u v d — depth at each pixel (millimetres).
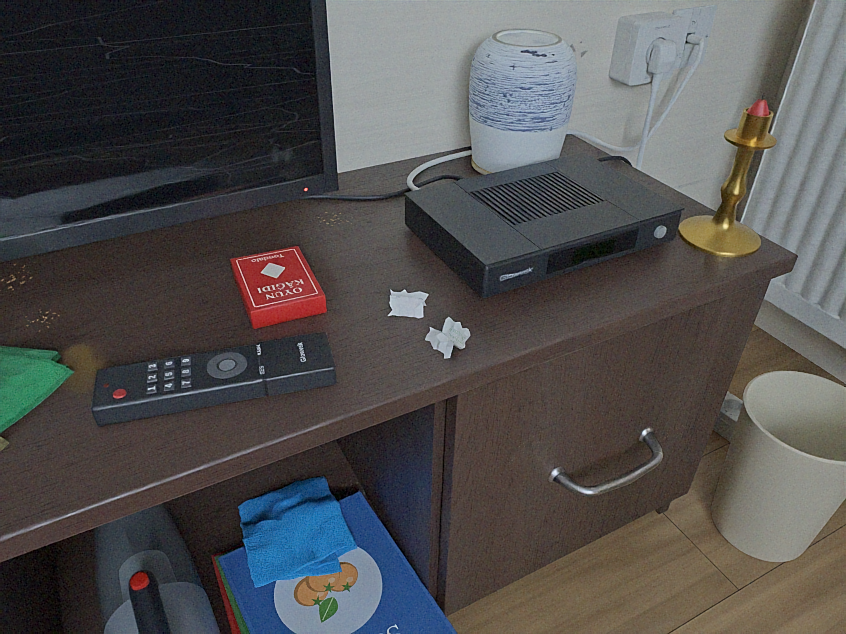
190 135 580
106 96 532
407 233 713
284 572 770
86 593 777
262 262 626
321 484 896
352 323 584
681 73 1032
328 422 489
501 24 837
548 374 610
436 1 780
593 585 879
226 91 574
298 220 733
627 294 626
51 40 495
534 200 691
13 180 533
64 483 440
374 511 874
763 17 1052
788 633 831
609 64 954
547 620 840
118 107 541
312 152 643
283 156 631
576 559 910
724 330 724
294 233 709
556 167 753
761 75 1124
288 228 718
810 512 831
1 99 500
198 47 545
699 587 879
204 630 652
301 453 953
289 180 647
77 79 516
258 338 565
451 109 869
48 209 557
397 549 805
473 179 725
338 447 963
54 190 551
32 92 507
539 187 711
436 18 791
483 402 586
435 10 785
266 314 571
